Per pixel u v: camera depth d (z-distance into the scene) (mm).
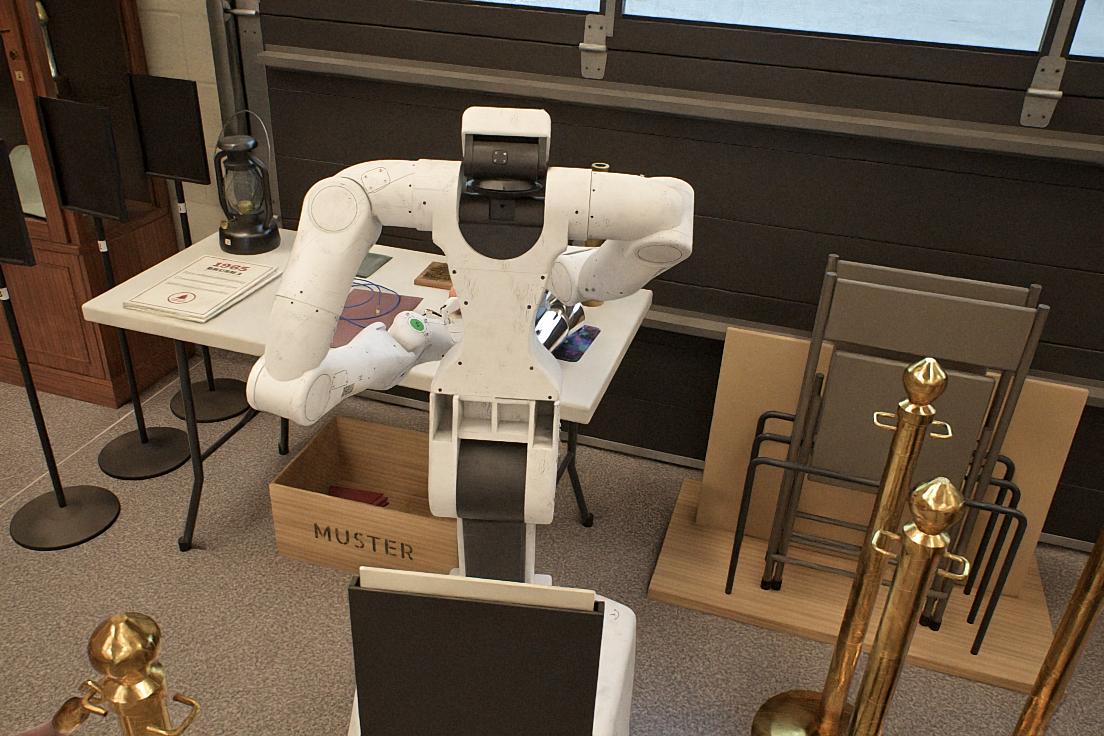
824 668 2193
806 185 2371
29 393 2345
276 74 2698
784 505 2238
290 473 2425
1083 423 2434
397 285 2251
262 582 2368
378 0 2497
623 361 2783
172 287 2152
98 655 924
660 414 2830
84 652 2140
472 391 1379
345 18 2550
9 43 2487
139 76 2610
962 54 2122
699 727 2027
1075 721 2085
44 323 2970
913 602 1290
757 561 2469
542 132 1281
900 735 2031
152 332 2054
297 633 2220
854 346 2110
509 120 1284
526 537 1549
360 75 2555
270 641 2194
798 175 2365
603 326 2100
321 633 2223
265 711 2016
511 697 878
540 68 2445
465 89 2535
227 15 2648
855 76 2215
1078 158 2097
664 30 2302
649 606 2351
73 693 2037
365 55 2581
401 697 894
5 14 2447
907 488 1622
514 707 884
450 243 1292
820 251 2439
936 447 2044
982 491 2057
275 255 2383
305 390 1254
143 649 936
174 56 2848
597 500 2731
